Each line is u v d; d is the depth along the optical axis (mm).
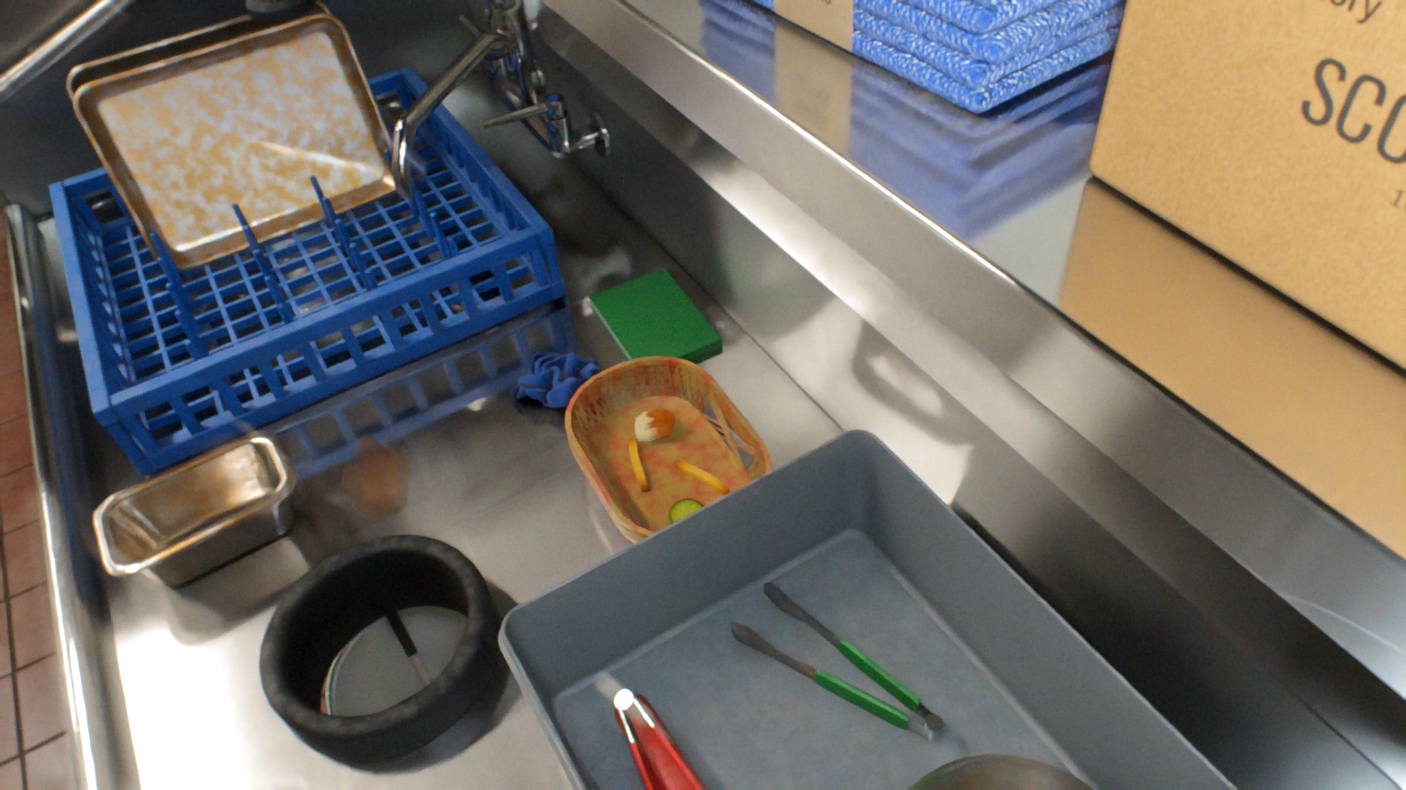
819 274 831
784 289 967
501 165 1390
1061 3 333
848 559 874
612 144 1220
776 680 797
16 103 1287
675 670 810
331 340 1475
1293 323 257
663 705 789
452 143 1317
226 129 1225
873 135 336
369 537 937
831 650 812
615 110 1161
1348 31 219
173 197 1220
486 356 1107
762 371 1056
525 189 1341
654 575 782
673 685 801
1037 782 664
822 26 379
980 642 783
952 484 841
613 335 1109
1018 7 319
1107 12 349
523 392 1032
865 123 342
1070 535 721
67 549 912
